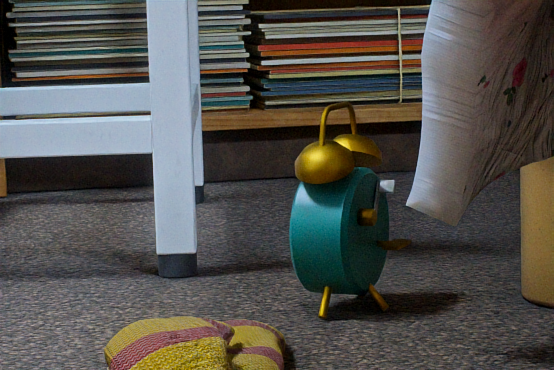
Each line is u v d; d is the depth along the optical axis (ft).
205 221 5.051
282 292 3.859
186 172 4.044
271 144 6.064
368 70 6.141
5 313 3.704
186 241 4.069
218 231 4.840
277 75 6.061
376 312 3.595
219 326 2.919
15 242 4.743
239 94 6.064
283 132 6.067
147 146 4.037
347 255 3.456
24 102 5.391
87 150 4.033
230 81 6.039
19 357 3.256
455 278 3.971
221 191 5.769
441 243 4.500
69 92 5.392
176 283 4.016
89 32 5.928
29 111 5.396
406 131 6.165
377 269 3.636
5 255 4.515
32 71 5.890
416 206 3.074
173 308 3.707
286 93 6.098
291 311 3.634
